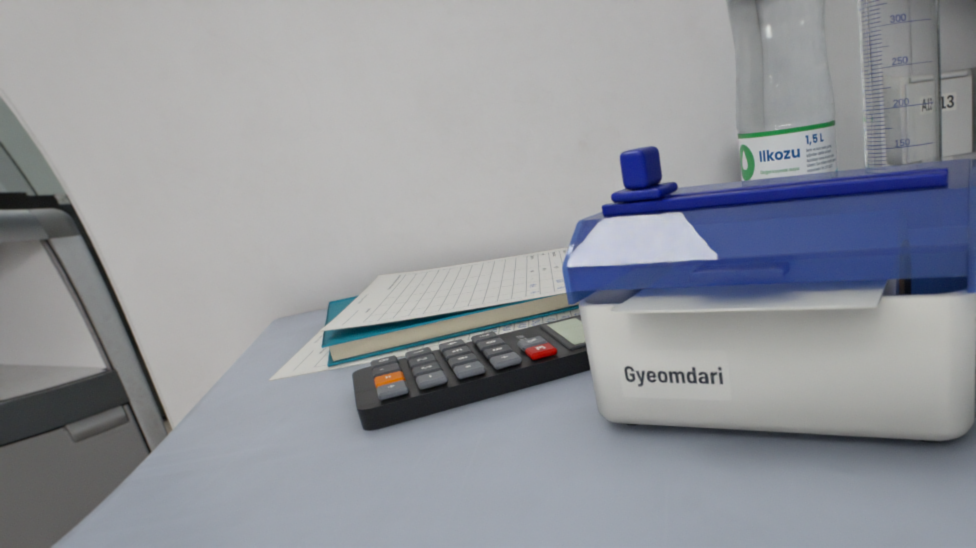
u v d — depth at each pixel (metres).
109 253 0.639
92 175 0.619
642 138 0.748
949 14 0.659
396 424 0.366
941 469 0.250
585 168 0.740
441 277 0.653
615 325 0.295
